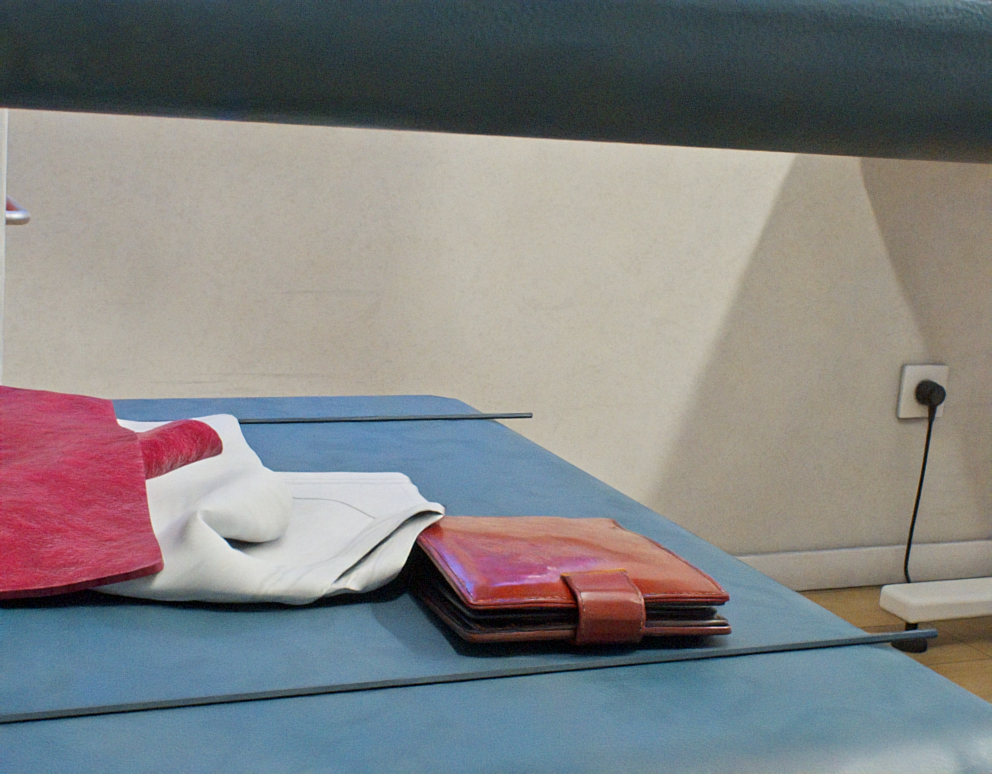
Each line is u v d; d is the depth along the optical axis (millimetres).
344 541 585
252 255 1937
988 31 310
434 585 531
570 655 500
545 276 2100
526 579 506
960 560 2471
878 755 453
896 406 2375
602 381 2166
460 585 500
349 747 422
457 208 2030
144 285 1892
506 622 502
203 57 253
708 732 450
